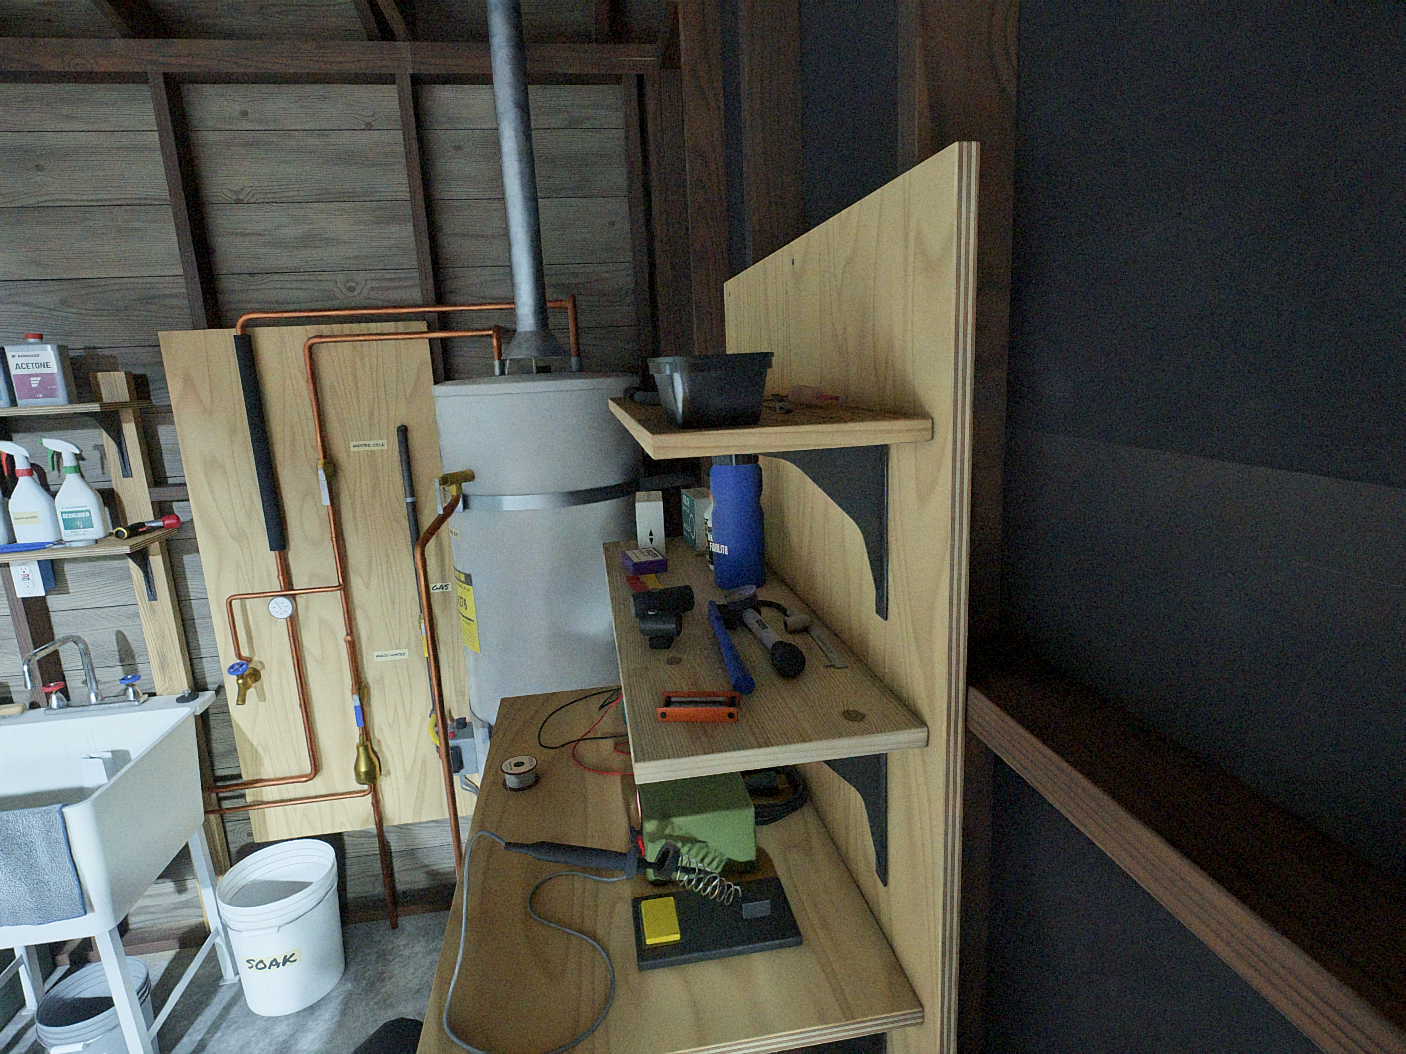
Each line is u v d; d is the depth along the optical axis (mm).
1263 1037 458
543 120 2187
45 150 2017
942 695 610
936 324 570
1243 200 426
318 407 2116
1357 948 329
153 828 1931
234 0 2060
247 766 2315
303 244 2155
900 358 639
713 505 1147
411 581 2282
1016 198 640
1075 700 573
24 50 1895
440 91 2132
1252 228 422
